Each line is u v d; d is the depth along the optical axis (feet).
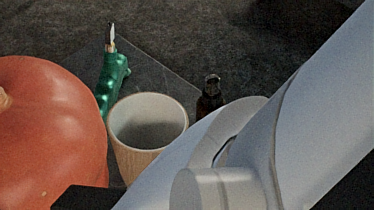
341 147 0.412
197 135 0.658
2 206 2.516
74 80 2.919
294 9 8.556
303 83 0.482
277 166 0.481
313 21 8.419
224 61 7.930
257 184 0.495
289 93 0.503
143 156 2.964
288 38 8.208
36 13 8.408
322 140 0.431
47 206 2.573
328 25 8.380
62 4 8.525
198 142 0.638
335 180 0.419
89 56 3.833
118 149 3.009
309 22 8.405
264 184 0.495
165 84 3.707
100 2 8.560
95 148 2.707
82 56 3.832
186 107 3.604
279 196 0.481
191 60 7.928
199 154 0.632
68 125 2.665
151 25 8.300
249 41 8.156
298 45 8.133
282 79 7.766
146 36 8.173
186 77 7.752
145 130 3.291
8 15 8.378
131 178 3.139
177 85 3.704
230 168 0.508
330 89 0.432
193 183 0.487
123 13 8.432
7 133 2.590
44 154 2.558
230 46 8.093
